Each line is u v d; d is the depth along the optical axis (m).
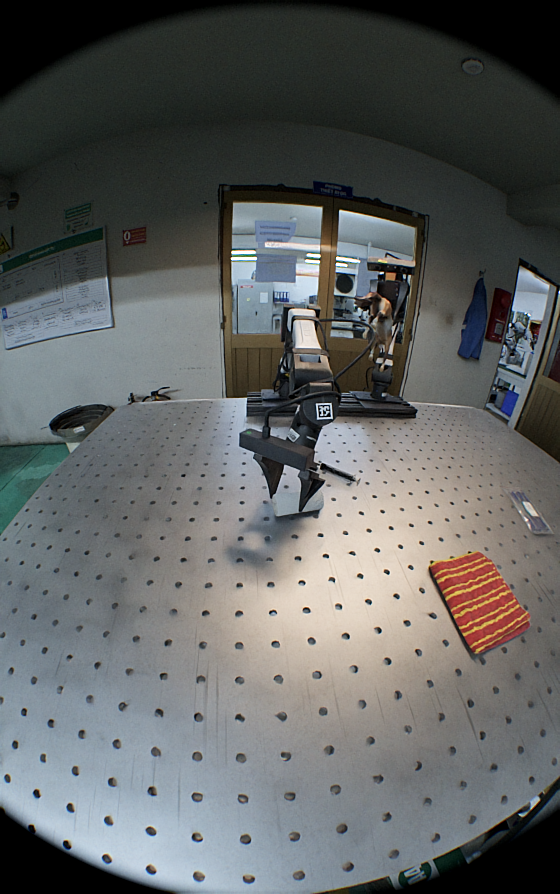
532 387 2.300
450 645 0.279
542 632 0.253
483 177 1.067
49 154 0.726
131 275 1.481
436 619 0.320
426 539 0.466
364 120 0.846
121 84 0.400
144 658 0.264
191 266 1.519
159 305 1.639
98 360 1.784
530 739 0.125
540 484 0.614
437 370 2.107
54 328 1.544
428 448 0.786
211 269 1.550
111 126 0.714
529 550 0.408
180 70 0.415
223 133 0.974
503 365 3.096
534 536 0.439
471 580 0.357
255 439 0.398
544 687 0.177
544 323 1.966
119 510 0.504
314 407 0.390
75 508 0.492
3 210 0.879
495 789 0.089
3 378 1.669
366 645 0.298
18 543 0.384
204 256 1.492
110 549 0.415
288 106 0.787
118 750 0.152
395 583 0.386
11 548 0.363
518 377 2.569
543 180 0.729
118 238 1.308
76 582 0.342
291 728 0.206
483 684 0.216
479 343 1.849
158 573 0.388
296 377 0.454
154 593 0.355
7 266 1.149
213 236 1.419
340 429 0.873
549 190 0.763
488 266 1.559
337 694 0.242
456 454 0.760
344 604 0.358
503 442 0.861
